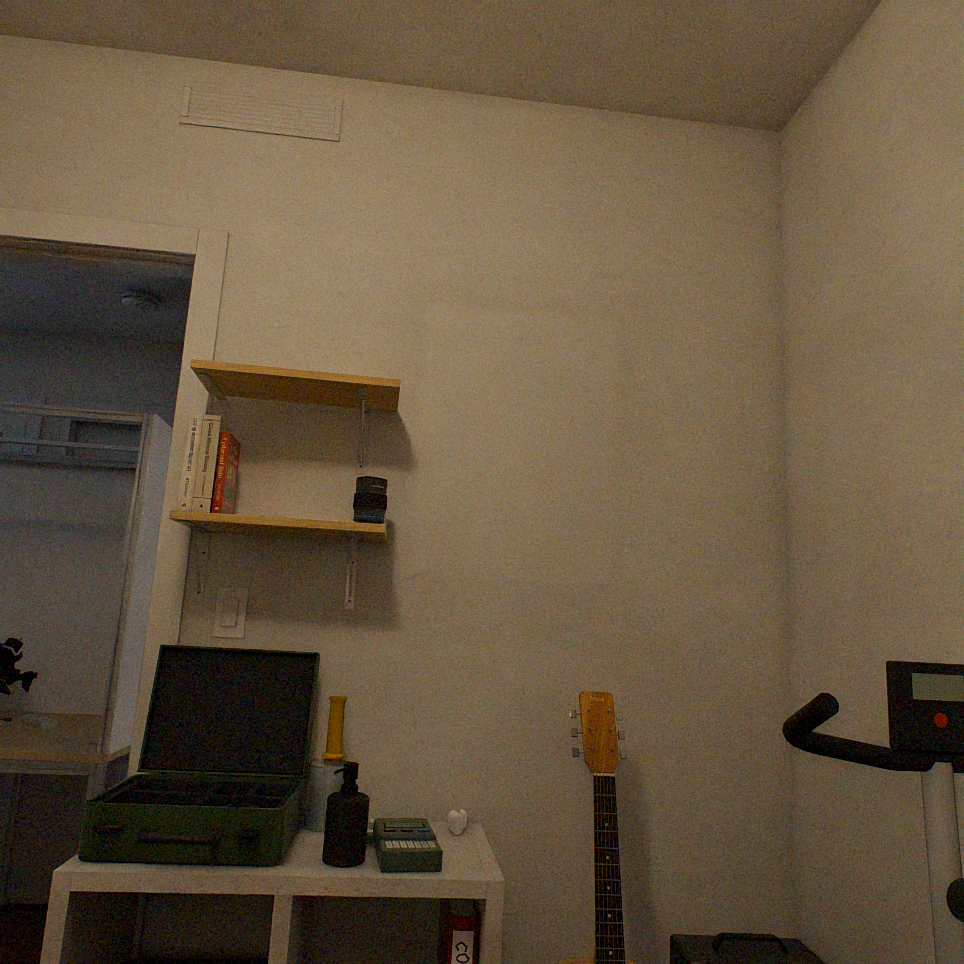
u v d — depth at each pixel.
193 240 1.863
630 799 1.761
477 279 1.943
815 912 1.674
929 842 0.931
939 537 1.372
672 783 1.778
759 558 1.898
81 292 2.967
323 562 1.777
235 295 1.865
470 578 1.809
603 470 1.892
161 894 1.619
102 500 3.074
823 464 1.774
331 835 1.338
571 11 1.749
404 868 1.319
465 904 1.401
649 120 2.080
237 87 1.954
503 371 1.908
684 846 1.757
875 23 1.693
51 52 1.921
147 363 3.433
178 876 1.251
